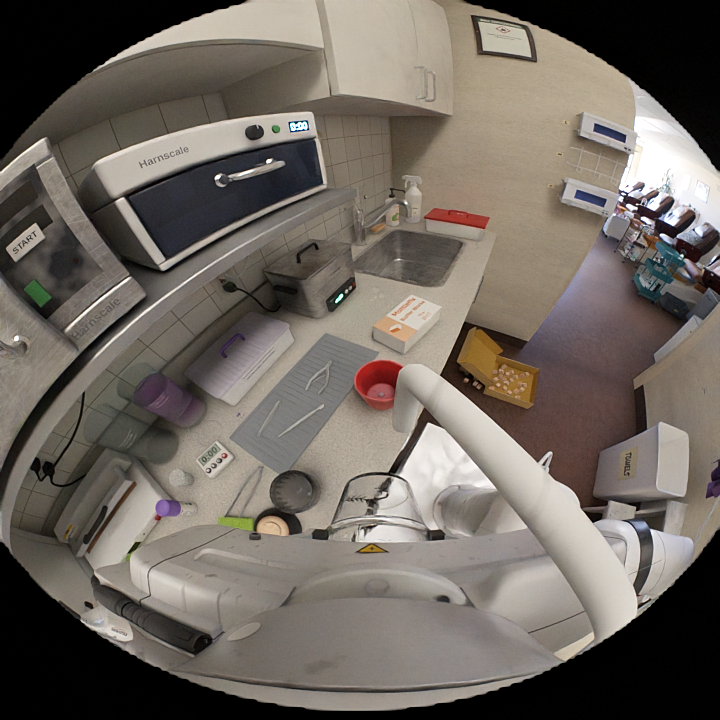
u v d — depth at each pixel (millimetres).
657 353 1347
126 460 413
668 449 675
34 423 121
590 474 988
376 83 299
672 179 2012
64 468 327
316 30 129
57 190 85
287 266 641
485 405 1382
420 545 91
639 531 102
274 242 695
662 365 1019
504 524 178
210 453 465
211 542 79
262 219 331
